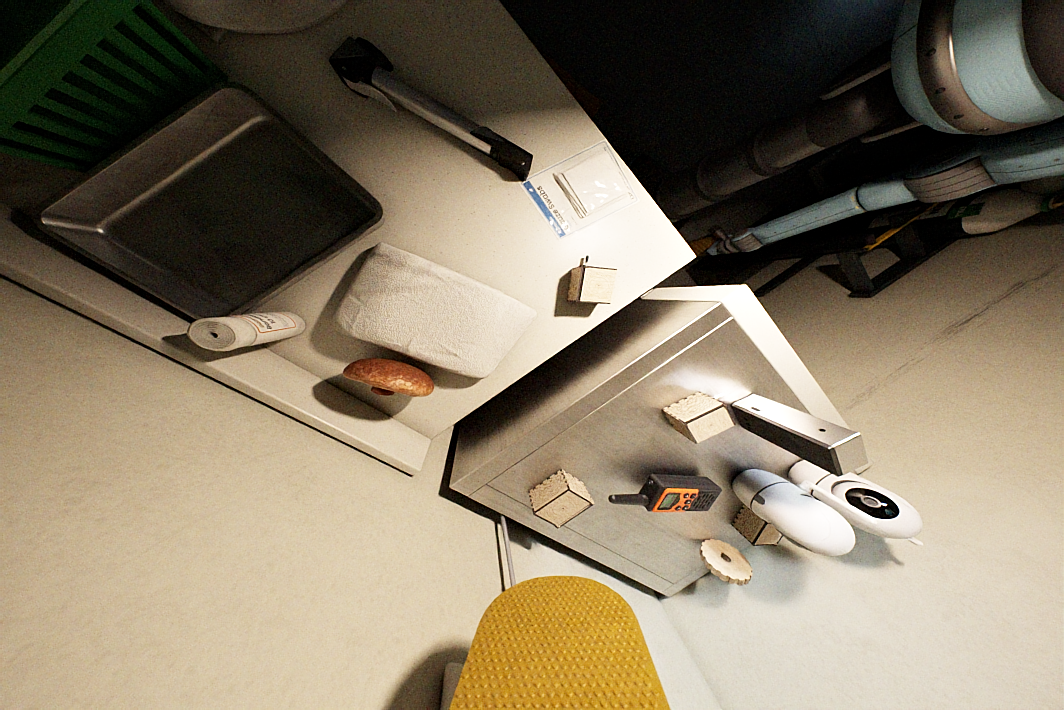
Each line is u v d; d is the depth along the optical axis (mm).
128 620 141
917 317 703
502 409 457
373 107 297
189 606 158
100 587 144
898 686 337
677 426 362
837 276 1000
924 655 344
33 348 206
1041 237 688
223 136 278
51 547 144
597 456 376
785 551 492
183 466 208
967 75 272
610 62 1060
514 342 389
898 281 828
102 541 156
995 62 256
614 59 1059
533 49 307
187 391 256
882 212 984
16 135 208
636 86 1100
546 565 396
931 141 998
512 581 300
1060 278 592
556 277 389
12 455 159
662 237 399
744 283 1340
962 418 501
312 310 347
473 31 293
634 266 405
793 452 336
